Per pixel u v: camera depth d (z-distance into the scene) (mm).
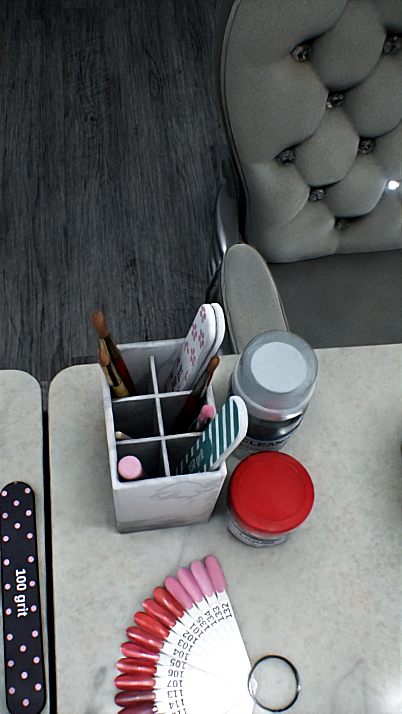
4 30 1959
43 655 489
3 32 1954
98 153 1759
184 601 513
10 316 1514
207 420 471
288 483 506
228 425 411
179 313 1552
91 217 1660
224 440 417
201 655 496
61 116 1812
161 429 467
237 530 521
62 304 1539
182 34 2009
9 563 515
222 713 479
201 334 436
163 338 1519
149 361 496
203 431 468
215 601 516
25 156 1736
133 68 1922
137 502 463
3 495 539
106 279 1580
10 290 1546
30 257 1592
